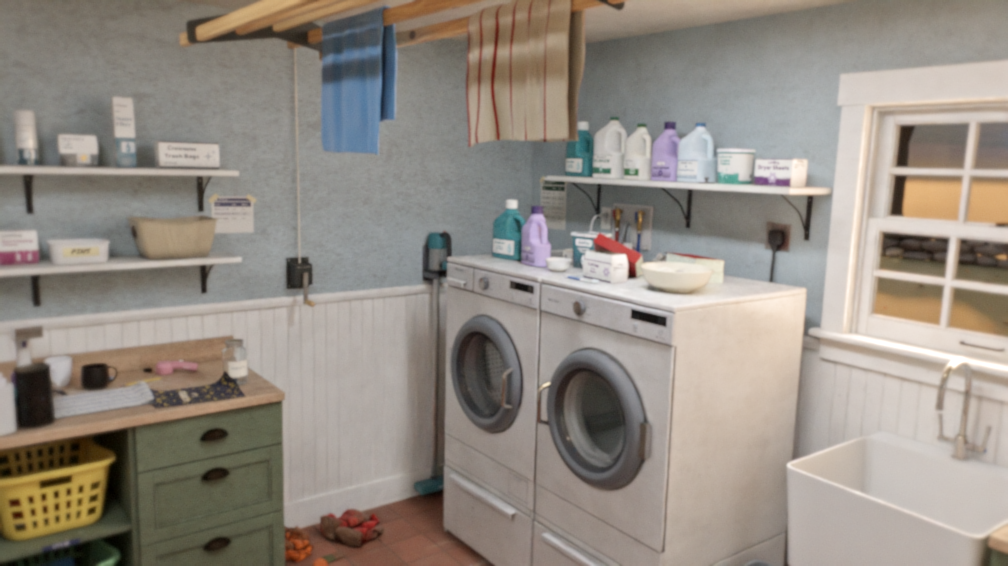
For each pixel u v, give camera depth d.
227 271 3.459
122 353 3.229
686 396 2.606
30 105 2.938
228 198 3.416
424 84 3.920
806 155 3.044
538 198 4.396
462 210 4.167
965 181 2.675
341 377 3.873
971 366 2.573
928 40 2.656
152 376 3.187
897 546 2.238
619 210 3.838
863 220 2.909
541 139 1.678
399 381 4.081
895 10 2.736
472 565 3.526
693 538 2.741
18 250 2.863
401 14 1.841
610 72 3.867
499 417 3.269
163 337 3.337
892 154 2.866
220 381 3.084
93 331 3.172
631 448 2.650
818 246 3.031
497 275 3.276
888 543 2.259
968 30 2.556
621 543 2.796
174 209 3.290
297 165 3.549
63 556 3.146
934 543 2.152
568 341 2.945
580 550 2.976
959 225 2.661
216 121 3.342
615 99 3.852
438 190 4.058
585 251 3.296
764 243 3.225
